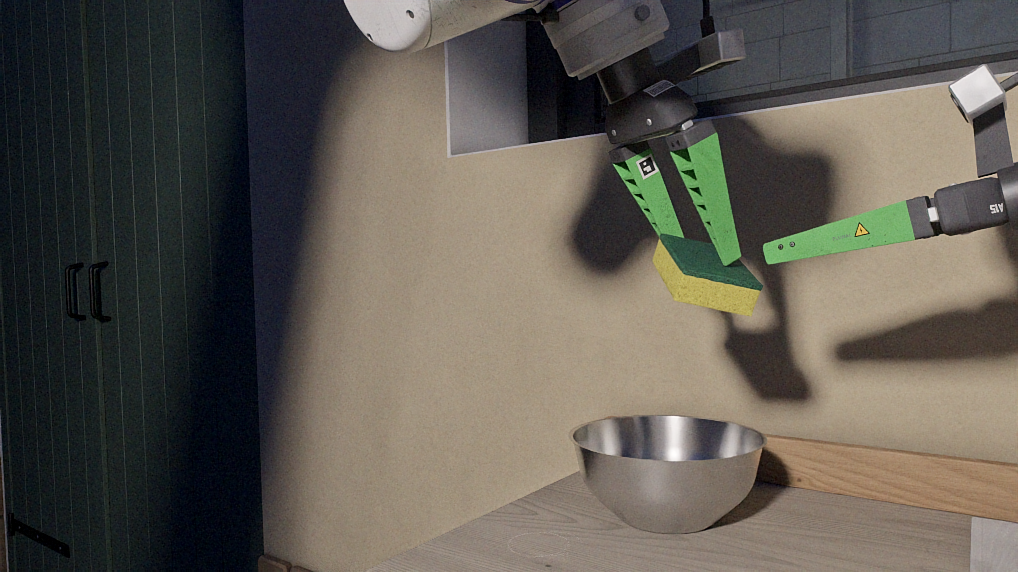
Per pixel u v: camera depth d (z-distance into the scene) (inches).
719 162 23.05
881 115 33.33
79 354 86.33
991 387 31.27
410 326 52.27
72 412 88.28
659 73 24.36
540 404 45.68
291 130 59.43
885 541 28.15
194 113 68.78
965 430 31.93
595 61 22.92
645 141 26.57
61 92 85.89
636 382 41.54
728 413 38.36
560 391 44.72
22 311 96.14
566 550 28.01
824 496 33.65
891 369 33.58
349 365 56.48
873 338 33.98
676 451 34.71
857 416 34.56
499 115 53.80
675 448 34.76
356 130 54.72
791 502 32.93
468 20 19.94
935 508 31.47
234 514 67.92
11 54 94.28
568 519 31.42
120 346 79.99
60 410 90.36
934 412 32.61
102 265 80.26
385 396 54.19
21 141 93.70
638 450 34.91
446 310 50.09
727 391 38.34
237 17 63.54
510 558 27.37
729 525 30.25
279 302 61.52
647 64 23.68
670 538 28.98
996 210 19.04
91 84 81.18
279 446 62.50
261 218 62.49
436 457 51.33
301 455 60.70
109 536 83.35
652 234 40.50
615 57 22.89
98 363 82.28
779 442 35.35
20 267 95.84
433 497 51.70
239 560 67.78
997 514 30.11
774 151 36.29
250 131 62.85
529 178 45.36
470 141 51.10
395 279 52.96
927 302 32.57
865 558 26.60
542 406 45.59
